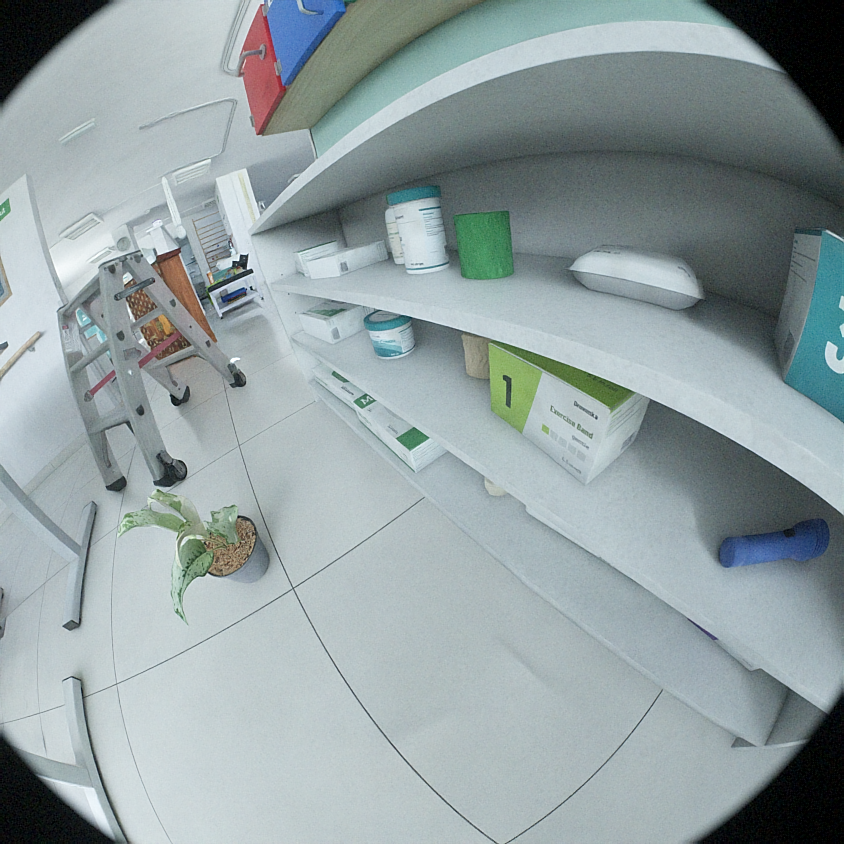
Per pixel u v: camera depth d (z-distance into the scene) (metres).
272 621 0.443
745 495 0.185
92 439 0.730
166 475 0.777
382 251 0.551
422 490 0.538
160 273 1.574
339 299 0.406
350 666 0.369
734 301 0.181
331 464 0.758
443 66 0.262
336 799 0.177
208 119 1.616
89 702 0.197
